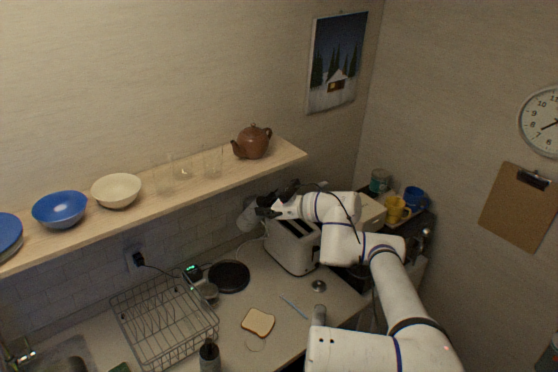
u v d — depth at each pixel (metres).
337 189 2.206
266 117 1.639
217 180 1.362
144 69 1.237
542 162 1.425
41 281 1.356
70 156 1.224
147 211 1.217
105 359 1.408
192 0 1.227
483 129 1.562
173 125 1.393
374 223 1.638
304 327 1.531
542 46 1.317
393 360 0.643
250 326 1.516
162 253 1.633
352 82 1.830
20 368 1.341
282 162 1.466
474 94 1.549
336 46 1.658
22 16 0.986
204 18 1.278
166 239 1.611
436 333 0.718
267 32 1.448
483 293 1.788
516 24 1.359
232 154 1.509
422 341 0.686
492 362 1.861
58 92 1.118
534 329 1.643
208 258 1.807
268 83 1.562
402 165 1.939
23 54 1.025
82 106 1.176
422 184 1.877
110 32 1.127
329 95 1.777
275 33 1.471
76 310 1.503
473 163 1.639
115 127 1.268
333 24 1.590
